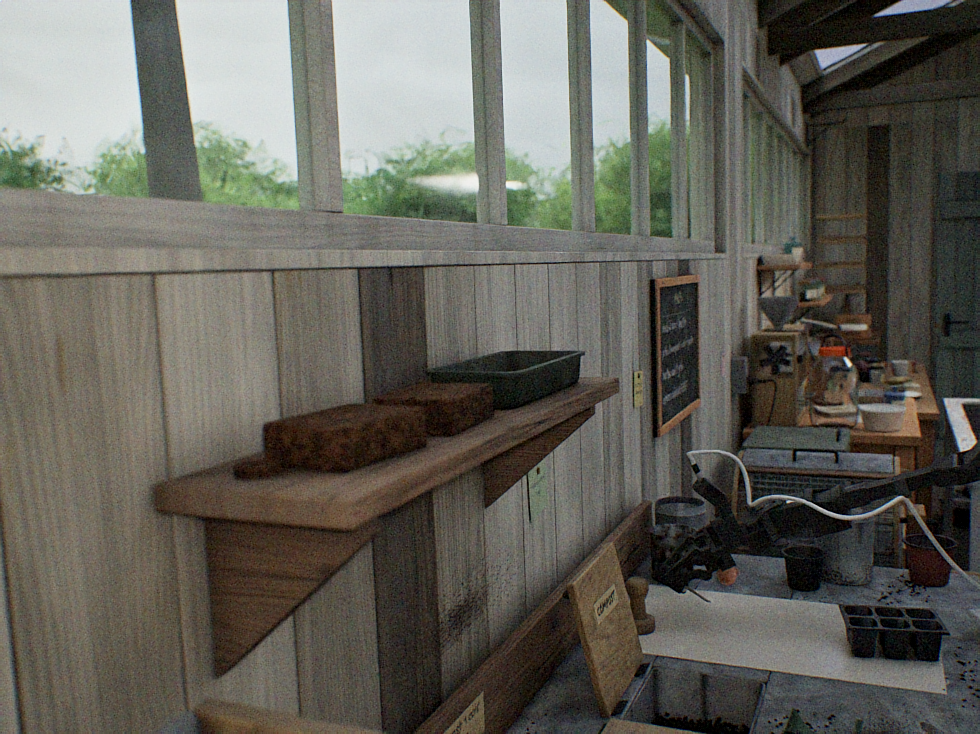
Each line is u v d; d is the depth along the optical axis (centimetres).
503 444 82.4
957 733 113.1
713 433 281.8
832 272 652.6
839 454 229.7
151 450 65.7
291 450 69.1
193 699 70.0
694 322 246.2
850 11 426.8
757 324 376.1
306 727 53.8
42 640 57.4
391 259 97.2
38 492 57.0
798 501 141.6
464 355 114.5
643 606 147.3
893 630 132.4
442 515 109.2
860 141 635.5
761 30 378.9
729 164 305.4
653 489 209.1
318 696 85.5
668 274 221.4
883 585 164.6
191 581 69.7
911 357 638.6
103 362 61.6
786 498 142.1
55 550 58.2
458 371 95.7
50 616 57.9
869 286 586.7
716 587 166.8
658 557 169.8
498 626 125.5
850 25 384.4
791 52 397.2
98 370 61.2
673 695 134.2
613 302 176.9
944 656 134.7
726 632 146.0
